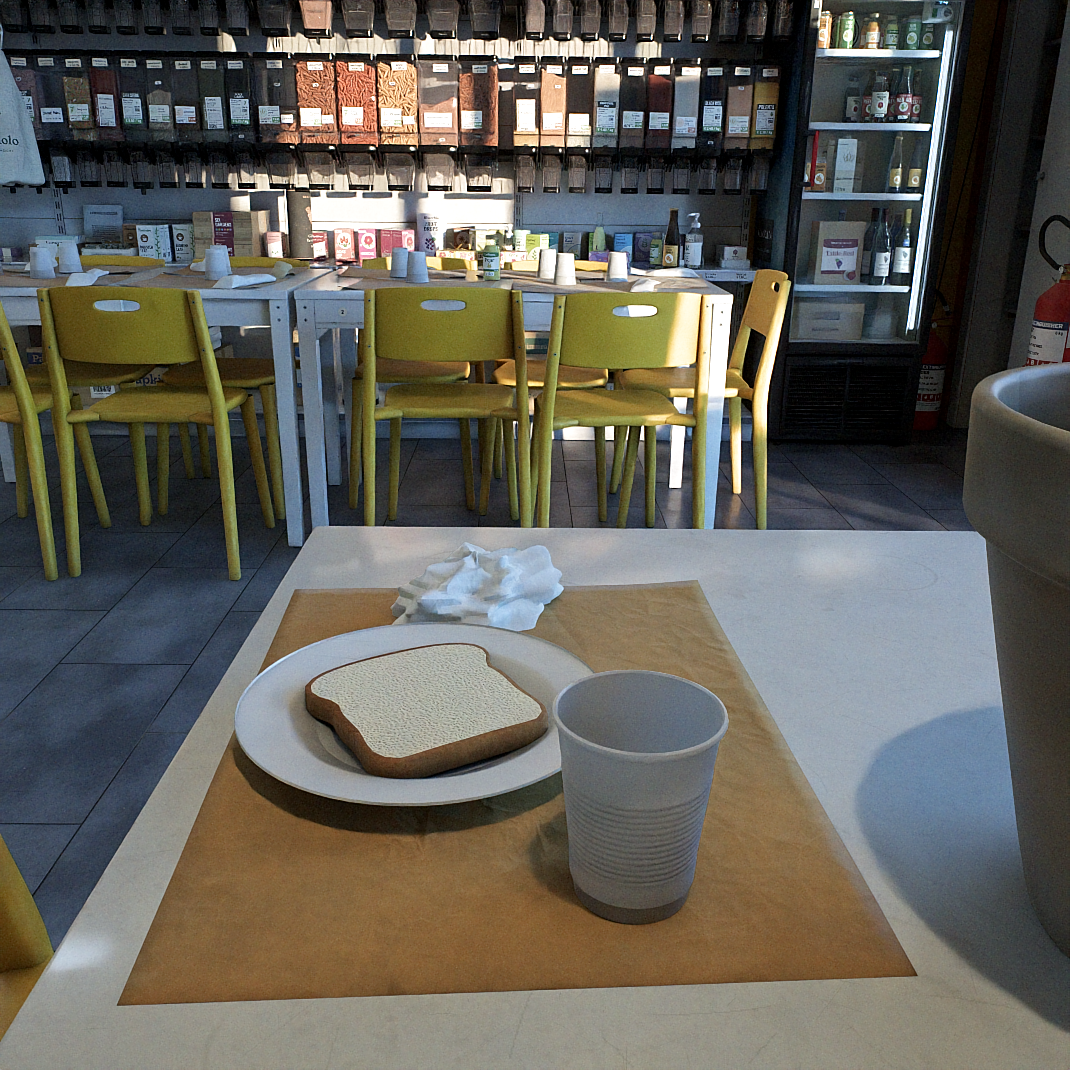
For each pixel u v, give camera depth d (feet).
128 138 12.979
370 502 9.144
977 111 14.338
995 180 13.993
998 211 14.128
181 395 9.520
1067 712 1.127
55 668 7.397
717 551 2.737
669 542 2.801
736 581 2.532
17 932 2.557
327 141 13.026
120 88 12.869
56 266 11.004
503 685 1.833
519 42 13.785
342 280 9.941
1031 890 1.354
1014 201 14.087
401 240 13.625
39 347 13.816
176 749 6.369
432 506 11.180
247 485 11.859
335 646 2.015
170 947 1.304
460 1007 1.216
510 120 14.121
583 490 11.829
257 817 1.569
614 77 12.705
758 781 1.683
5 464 11.726
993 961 1.299
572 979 1.260
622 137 13.032
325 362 11.365
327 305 9.109
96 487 10.136
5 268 10.767
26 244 14.607
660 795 1.262
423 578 2.190
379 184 14.381
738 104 12.820
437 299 8.450
